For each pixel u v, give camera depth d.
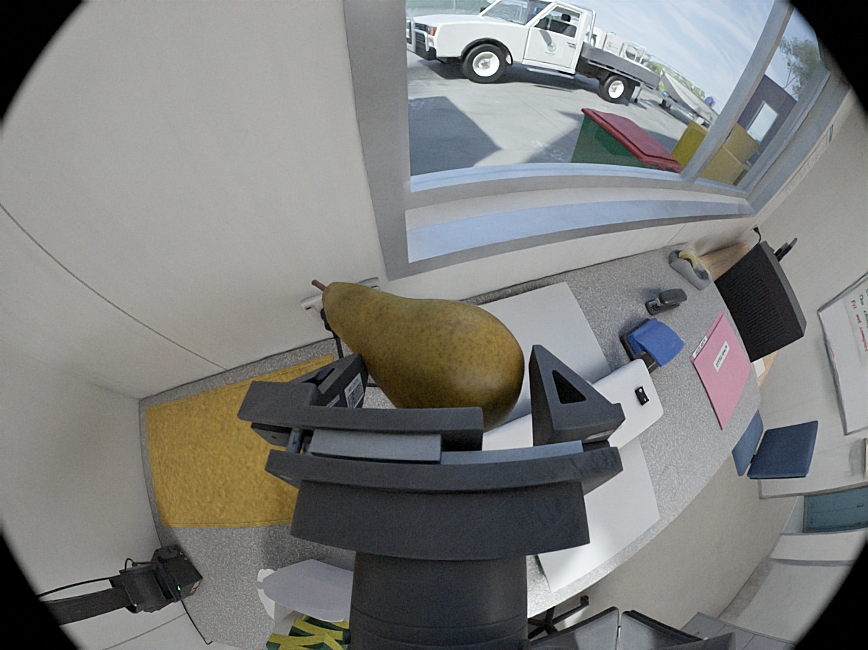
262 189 0.188
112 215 0.110
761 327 0.510
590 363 0.438
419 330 0.118
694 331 0.510
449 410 0.076
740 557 0.685
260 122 0.135
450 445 0.080
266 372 0.443
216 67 0.080
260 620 0.234
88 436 0.200
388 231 0.294
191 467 0.348
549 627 0.687
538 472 0.059
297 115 0.144
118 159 0.080
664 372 0.465
